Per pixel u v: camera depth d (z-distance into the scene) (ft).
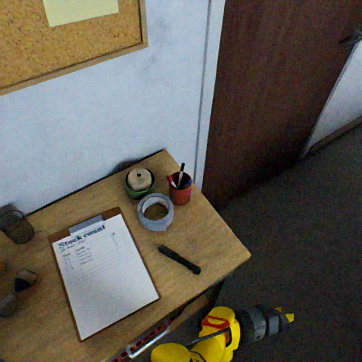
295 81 4.780
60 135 2.849
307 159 7.563
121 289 2.857
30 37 2.077
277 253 6.107
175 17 2.706
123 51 2.545
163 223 3.150
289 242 6.257
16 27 1.988
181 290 2.895
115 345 2.604
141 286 2.883
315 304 5.580
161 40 2.785
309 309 5.524
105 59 2.498
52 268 2.948
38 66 2.241
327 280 5.847
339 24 4.393
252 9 3.193
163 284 2.918
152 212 3.355
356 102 7.162
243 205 6.704
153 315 2.756
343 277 5.897
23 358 2.515
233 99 4.120
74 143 3.014
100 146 3.251
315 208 6.759
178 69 3.151
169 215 3.183
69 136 2.919
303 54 4.378
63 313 2.726
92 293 2.823
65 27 2.166
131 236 3.170
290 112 5.445
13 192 2.986
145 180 3.303
